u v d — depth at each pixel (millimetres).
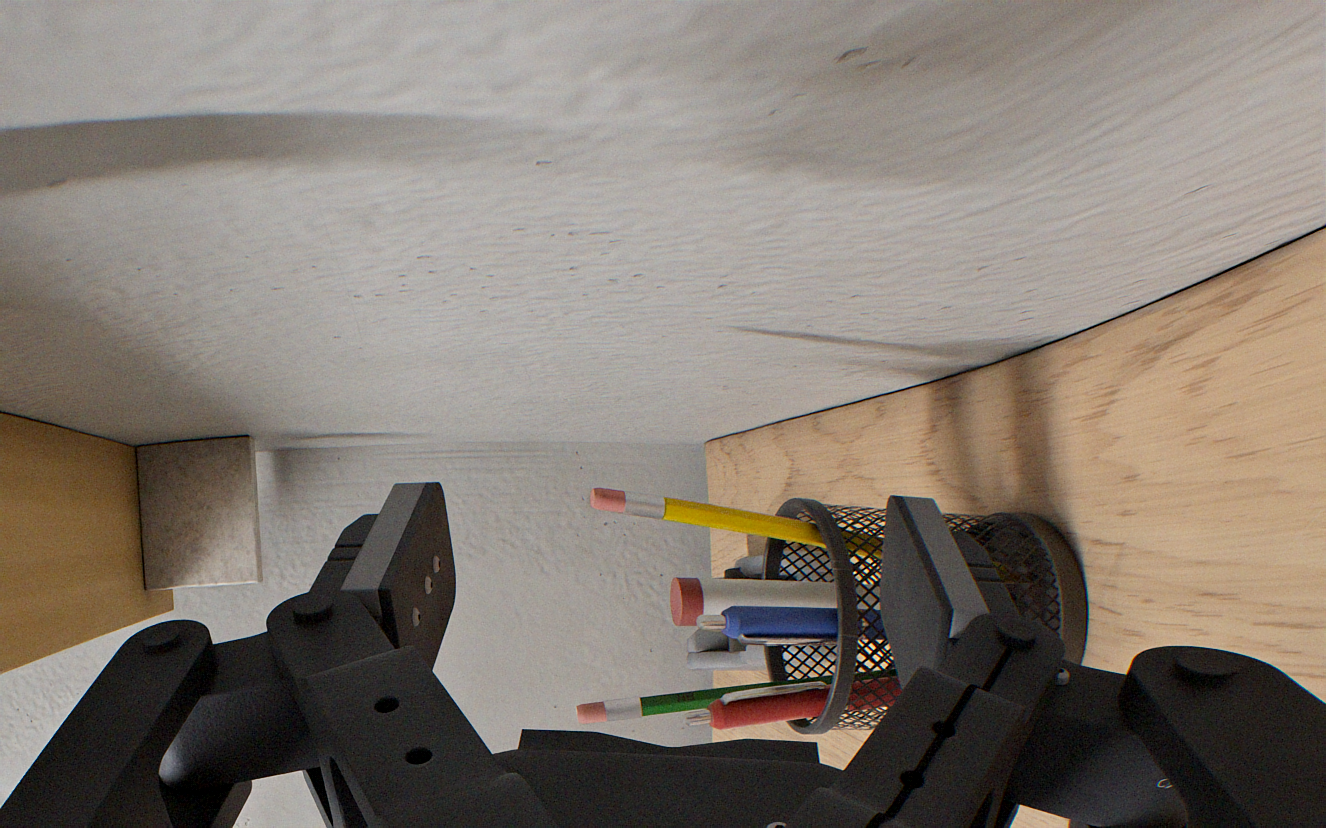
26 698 882
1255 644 219
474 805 86
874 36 116
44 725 886
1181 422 238
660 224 194
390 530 145
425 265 241
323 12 106
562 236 210
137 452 673
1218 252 219
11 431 450
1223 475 227
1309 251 216
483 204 188
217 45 113
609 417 596
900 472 399
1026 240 193
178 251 217
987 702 85
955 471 349
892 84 127
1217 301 231
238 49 114
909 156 150
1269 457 218
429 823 85
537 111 137
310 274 248
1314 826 72
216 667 132
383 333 336
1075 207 178
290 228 204
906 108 134
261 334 328
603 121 140
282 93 130
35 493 486
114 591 627
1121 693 93
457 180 172
